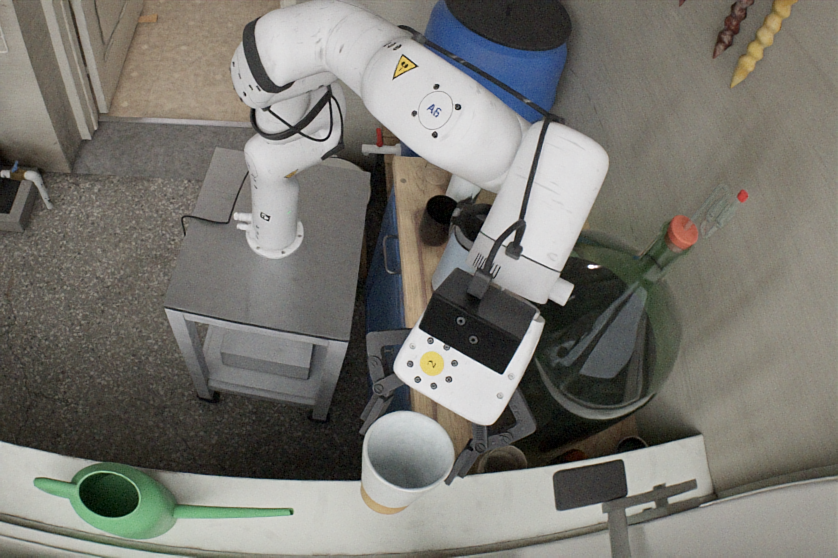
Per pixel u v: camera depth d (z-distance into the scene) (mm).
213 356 1538
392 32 573
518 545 655
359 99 1878
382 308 1548
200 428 1600
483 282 359
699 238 869
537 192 411
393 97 468
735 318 740
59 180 2130
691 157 909
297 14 616
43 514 619
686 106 927
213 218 1254
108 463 599
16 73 1743
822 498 131
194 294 1132
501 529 672
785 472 565
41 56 1796
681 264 917
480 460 860
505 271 412
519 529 671
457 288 369
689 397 825
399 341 469
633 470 725
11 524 583
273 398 1490
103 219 2040
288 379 1518
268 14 623
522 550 352
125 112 2391
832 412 514
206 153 2286
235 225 1248
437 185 1332
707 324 814
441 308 357
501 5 1297
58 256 1917
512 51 1227
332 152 1047
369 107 498
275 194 1051
